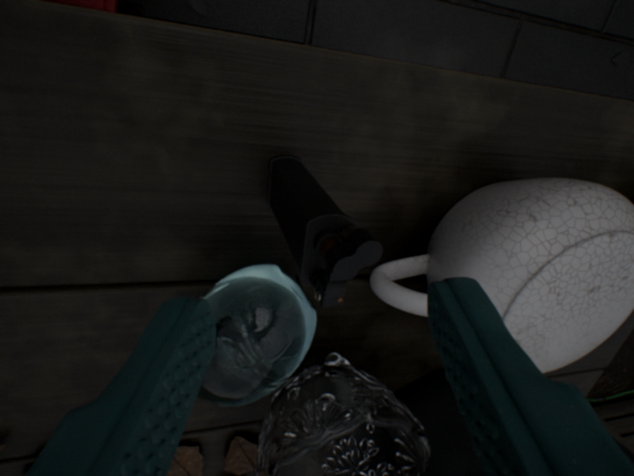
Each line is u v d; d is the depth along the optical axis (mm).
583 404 55
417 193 232
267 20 855
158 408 69
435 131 214
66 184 174
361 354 291
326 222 131
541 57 1092
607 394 2345
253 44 167
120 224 190
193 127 177
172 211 194
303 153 199
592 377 419
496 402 58
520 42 1051
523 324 191
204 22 823
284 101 183
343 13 891
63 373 224
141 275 207
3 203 170
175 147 179
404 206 234
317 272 138
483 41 1020
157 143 176
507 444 53
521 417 55
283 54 173
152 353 76
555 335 203
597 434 51
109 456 56
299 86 182
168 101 169
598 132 248
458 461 258
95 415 63
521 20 1026
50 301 199
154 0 781
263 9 842
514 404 57
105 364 229
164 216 194
